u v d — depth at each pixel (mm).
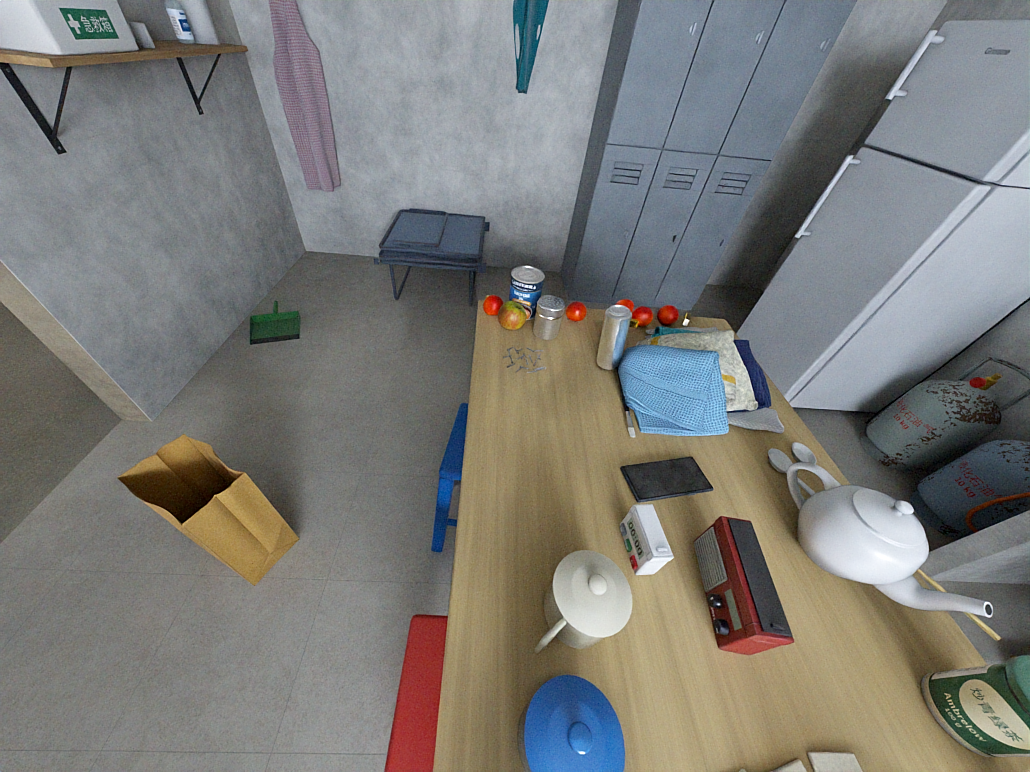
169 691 952
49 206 1135
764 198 2443
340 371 1848
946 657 498
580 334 968
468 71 1997
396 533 1292
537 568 536
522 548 555
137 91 1387
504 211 2516
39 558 1144
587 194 2163
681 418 746
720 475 682
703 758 406
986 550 1169
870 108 2097
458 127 2178
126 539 1204
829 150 2245
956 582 1336
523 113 2127
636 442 721
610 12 1833
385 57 1959
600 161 1937
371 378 1831
